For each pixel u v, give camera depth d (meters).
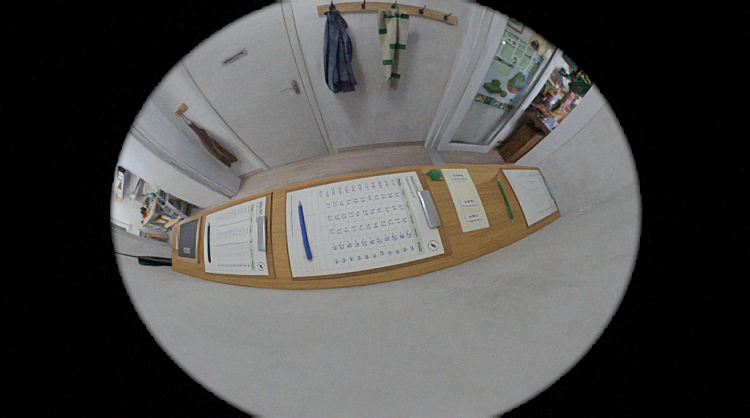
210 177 0.941
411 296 0.144
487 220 0.281
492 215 0.289
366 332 0.075
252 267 0.238
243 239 0.258
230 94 0.413
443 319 0.075
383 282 0.249
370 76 0.690
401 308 0.114
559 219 0.261
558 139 0.232
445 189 0.309
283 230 0.273
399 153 1.609
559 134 0.214
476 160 1.627
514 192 0.309
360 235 0.269
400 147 1.645
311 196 0.295
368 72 0.648
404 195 0.297
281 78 0.513
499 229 0.277
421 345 0.050
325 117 1.048
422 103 1.008
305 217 0.279
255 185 1.470
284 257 0.254
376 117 1.160
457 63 0.475
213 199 1.237
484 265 0.185
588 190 0.157
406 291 0.168
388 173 0.315
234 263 0.237
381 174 0.314
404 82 0.766
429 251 0.259
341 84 0.700
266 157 1.328
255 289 0.213
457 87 0.719
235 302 0.113
